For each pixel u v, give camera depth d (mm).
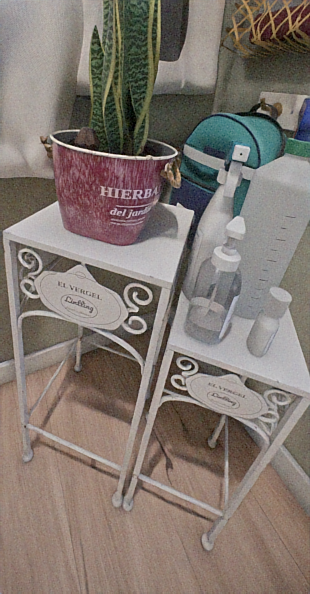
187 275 410
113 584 458
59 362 805
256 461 385
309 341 552
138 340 921
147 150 403
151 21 276
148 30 281
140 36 279
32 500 534
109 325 352
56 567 465
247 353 340
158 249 357
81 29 332
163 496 569
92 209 321
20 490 544
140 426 682
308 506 573
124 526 521
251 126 457
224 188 332
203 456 644
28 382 739
